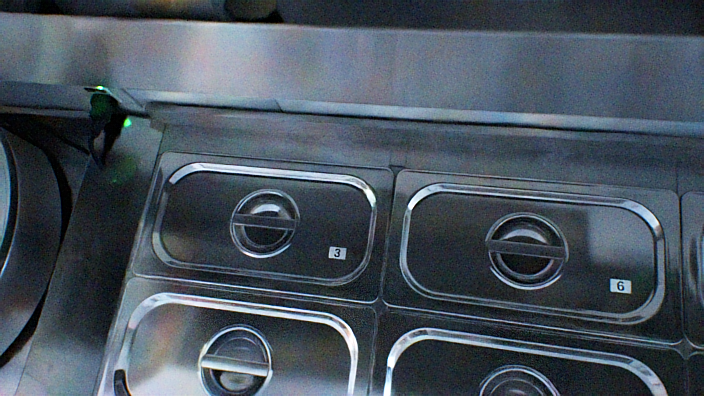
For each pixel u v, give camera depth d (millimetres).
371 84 379
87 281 678
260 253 674
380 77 368
